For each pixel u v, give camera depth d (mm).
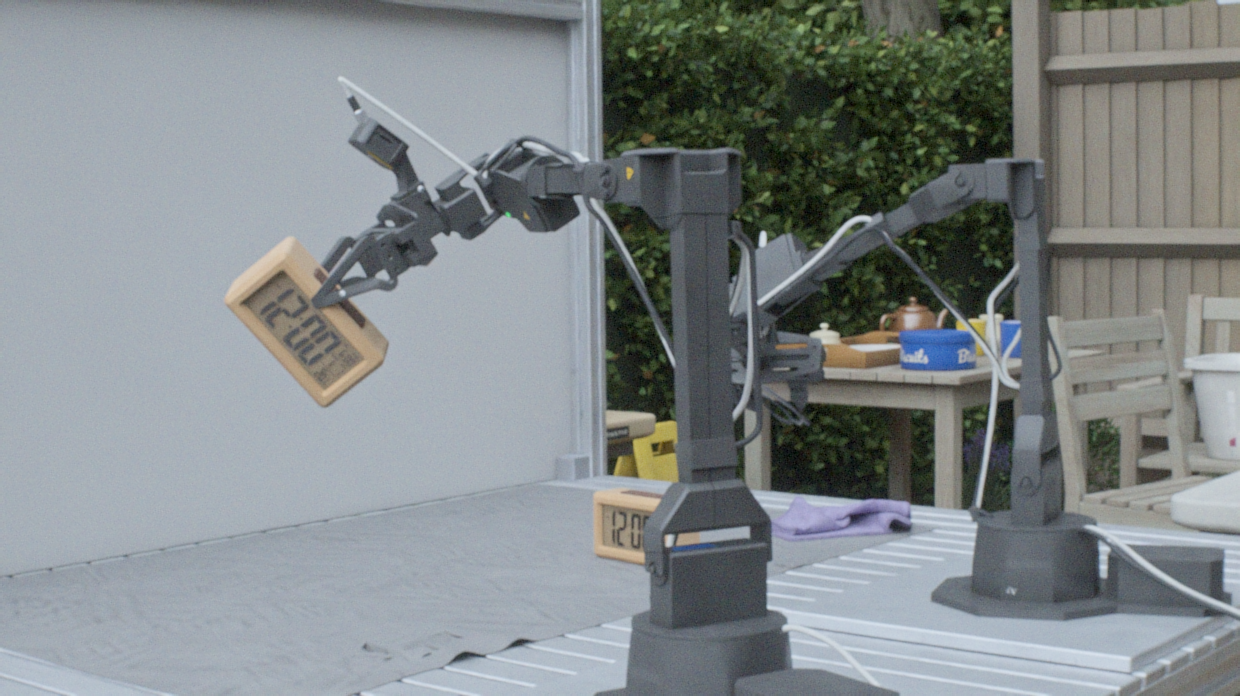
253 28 2447
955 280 6644
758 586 1475
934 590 1927
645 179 1450
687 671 1416
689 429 1449
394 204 1721
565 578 2121
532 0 2822
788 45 5565
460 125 2756
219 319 2422
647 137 5001
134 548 2328
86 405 2266
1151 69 6261
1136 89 6351
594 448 2957
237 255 2441
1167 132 6291
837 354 4824
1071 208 6526
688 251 1446
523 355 2881
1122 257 6420
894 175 6135
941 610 1872
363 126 1712
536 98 2883
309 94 2527
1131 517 4351
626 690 1465
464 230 1739
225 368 2432
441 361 2743
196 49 2376
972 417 6515
